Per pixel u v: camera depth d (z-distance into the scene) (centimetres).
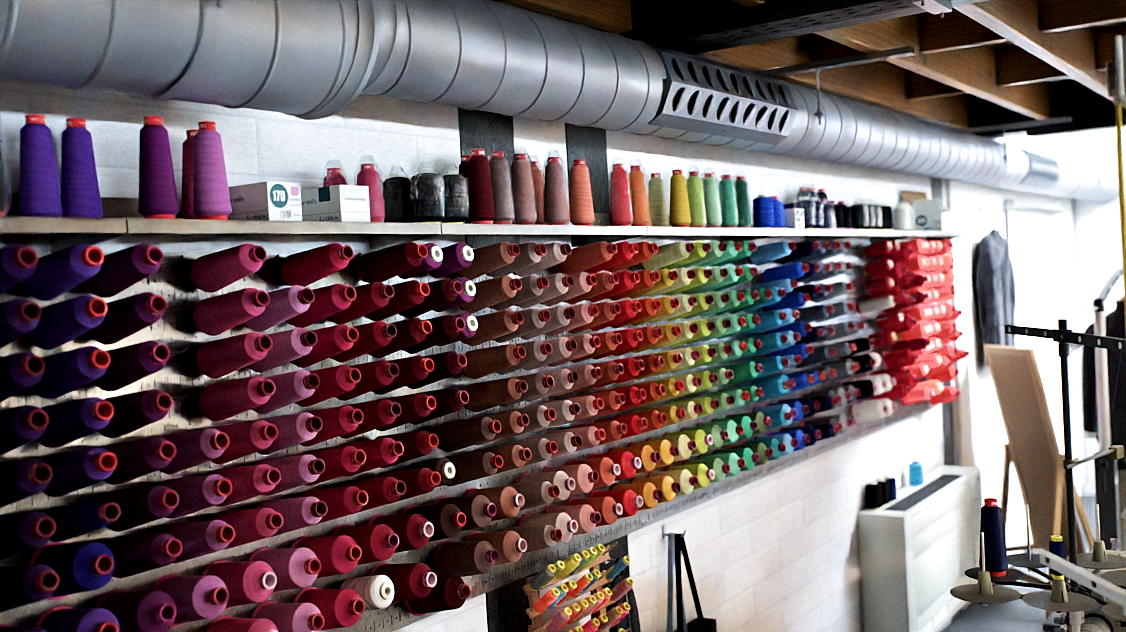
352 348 216.1
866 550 461.1
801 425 412.0
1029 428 575.3
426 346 234.0
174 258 194.3
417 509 237.3
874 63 438.4
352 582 220.5
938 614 484.8
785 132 329.8
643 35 297.8
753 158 391.9
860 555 462.9
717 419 355.2
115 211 187.0
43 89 177.8
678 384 304.0
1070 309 820.3
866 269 468.0
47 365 167.0
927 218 510.1
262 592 191.2
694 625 343.8
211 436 180.5
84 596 178.6
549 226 255.5
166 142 176.6
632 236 293.1
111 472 166.2
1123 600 145.9
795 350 380.2
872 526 459.1
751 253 376.0
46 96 178.4
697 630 333.6
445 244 256.1
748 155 388.6
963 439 583.9
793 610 407.7
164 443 172.0
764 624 387.4
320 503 198.4
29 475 155.0
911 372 500.2
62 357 165.6
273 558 201.6
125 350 173.8
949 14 359.0
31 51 142.5
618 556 312.0
